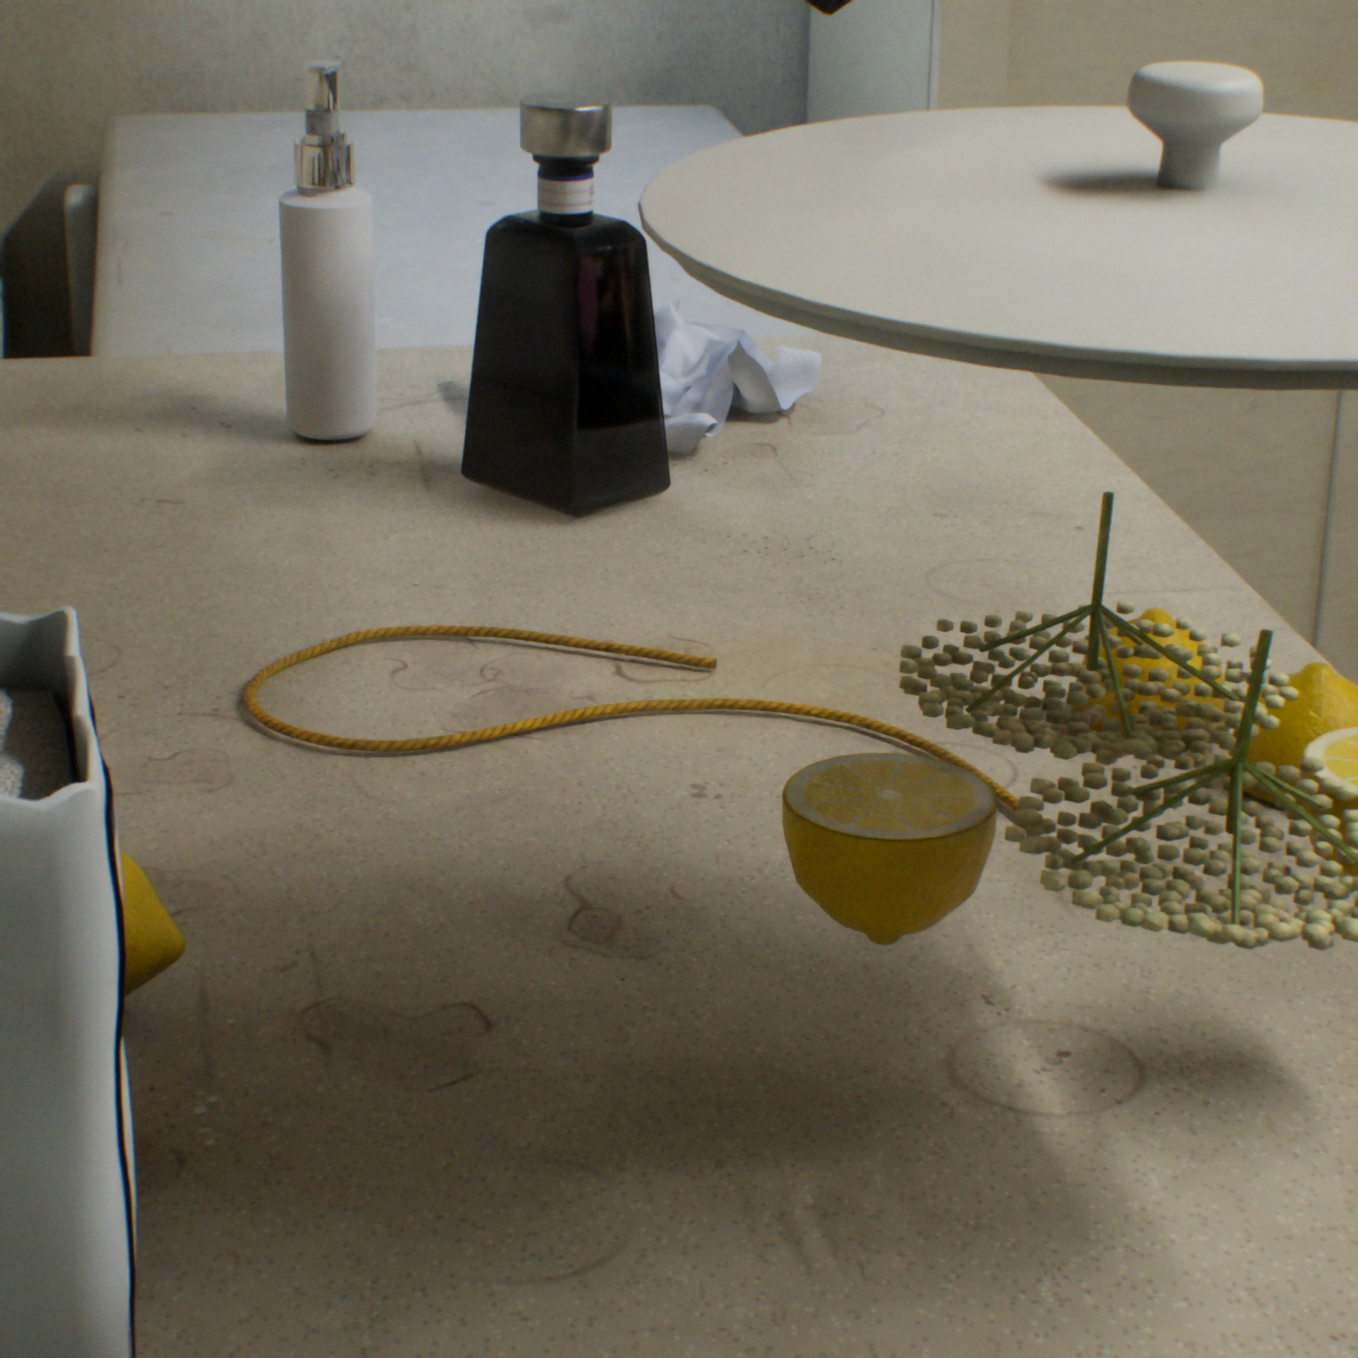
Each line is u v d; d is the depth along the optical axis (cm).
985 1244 76.6
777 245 68.9
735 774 104.8
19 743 67.5
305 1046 85.9
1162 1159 80.7
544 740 107.4
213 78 250.0
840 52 244.0
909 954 92.0
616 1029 87.1
